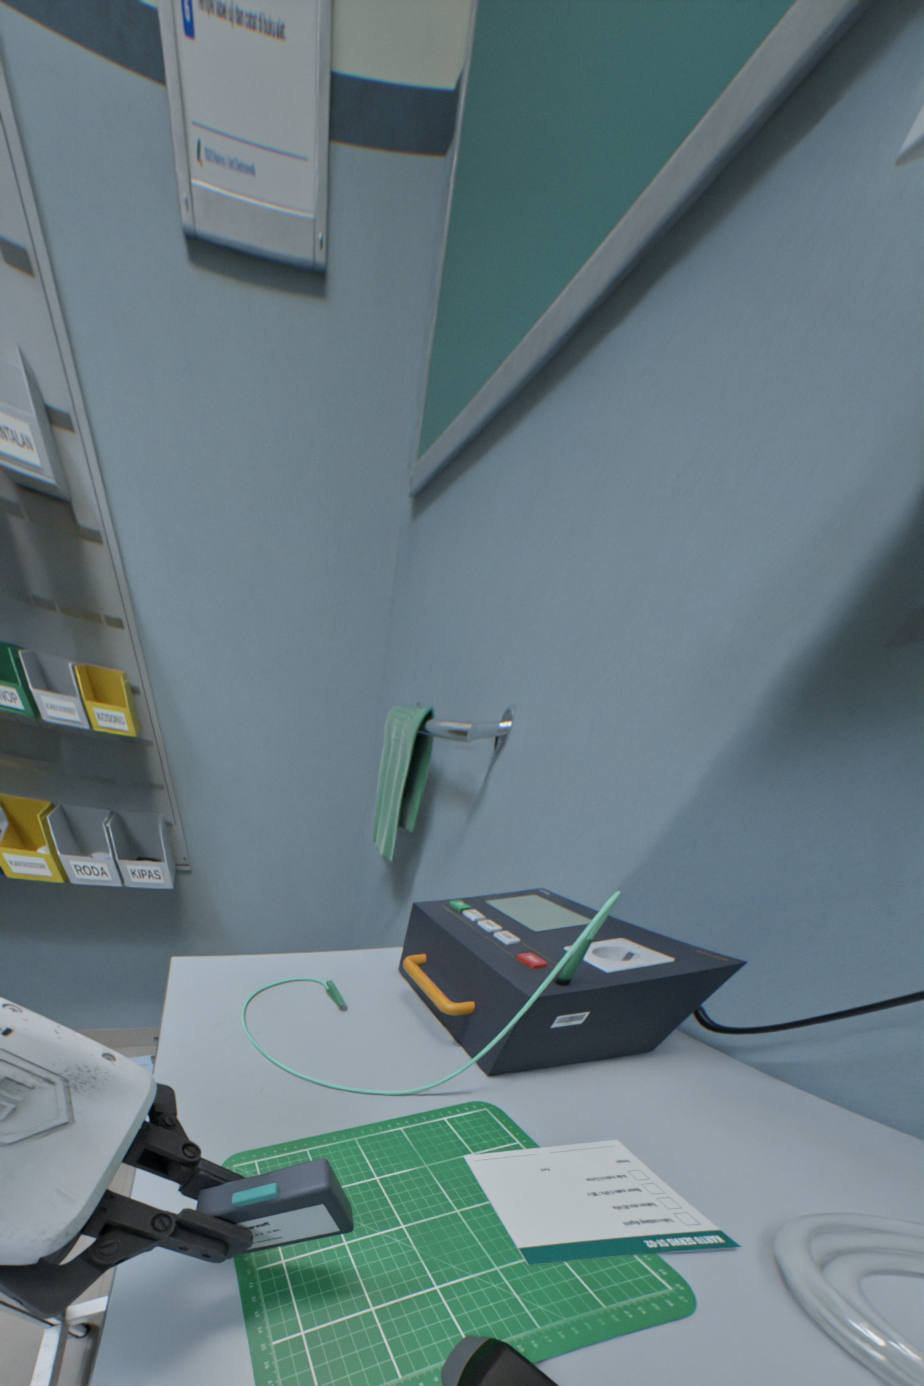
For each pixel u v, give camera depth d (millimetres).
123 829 1306
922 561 372
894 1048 359
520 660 698
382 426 1025
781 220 476
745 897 426
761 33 502
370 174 928
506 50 788
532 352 694
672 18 573
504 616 737
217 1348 222
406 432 1034
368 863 1403
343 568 1098
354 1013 497
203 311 947
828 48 464
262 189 914
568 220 664
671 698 494
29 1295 127
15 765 1209
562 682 622
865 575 392
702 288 523
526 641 689
